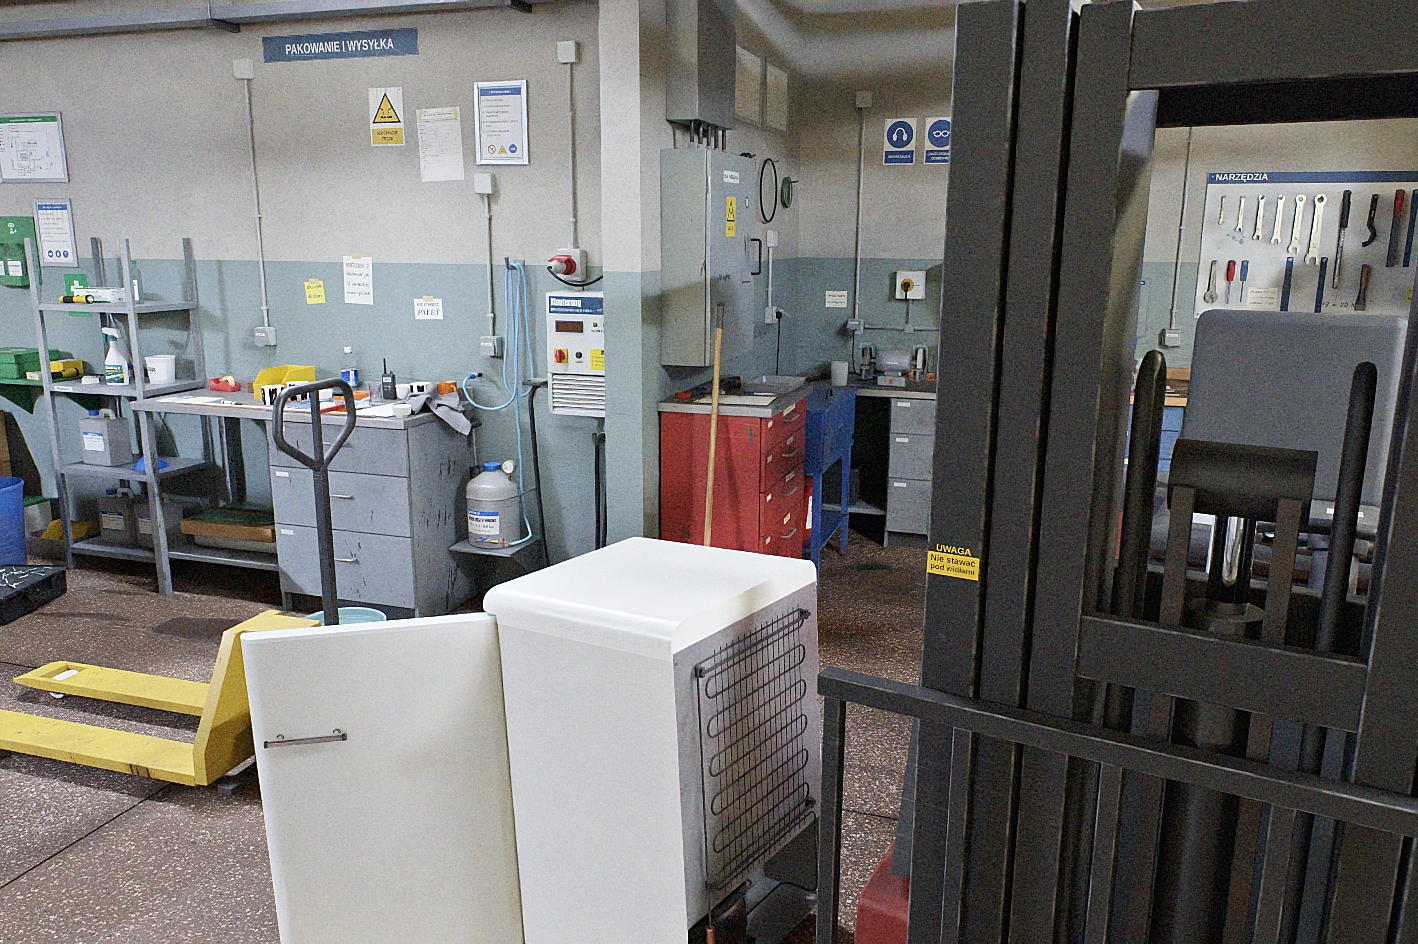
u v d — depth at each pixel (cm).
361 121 466.6
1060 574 128.2
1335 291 525.7
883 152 581.7
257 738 228.5
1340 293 525.2
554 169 442.5
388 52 455.2
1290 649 118.1
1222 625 127.0
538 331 460.4
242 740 324.3
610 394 400.9
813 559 490.9
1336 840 125.9
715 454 410.0
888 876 193.9
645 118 380.1
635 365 395.2
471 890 240.7
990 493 130.9
